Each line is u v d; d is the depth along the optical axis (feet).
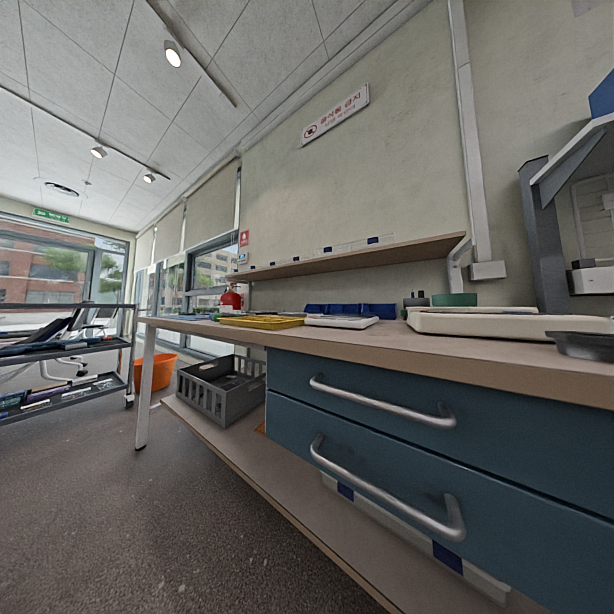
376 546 0.919
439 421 0.443
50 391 2.721
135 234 10.432
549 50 1.659
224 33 2.790
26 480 1.751
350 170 2.751
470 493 0.478
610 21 1.476
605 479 0.367
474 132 1.874
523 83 1.740
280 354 0.909
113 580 1.112
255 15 2.617
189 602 1.029
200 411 2.055
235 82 3.400
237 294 3.735
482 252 1.763
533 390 0.378
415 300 1.755
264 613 0.992
